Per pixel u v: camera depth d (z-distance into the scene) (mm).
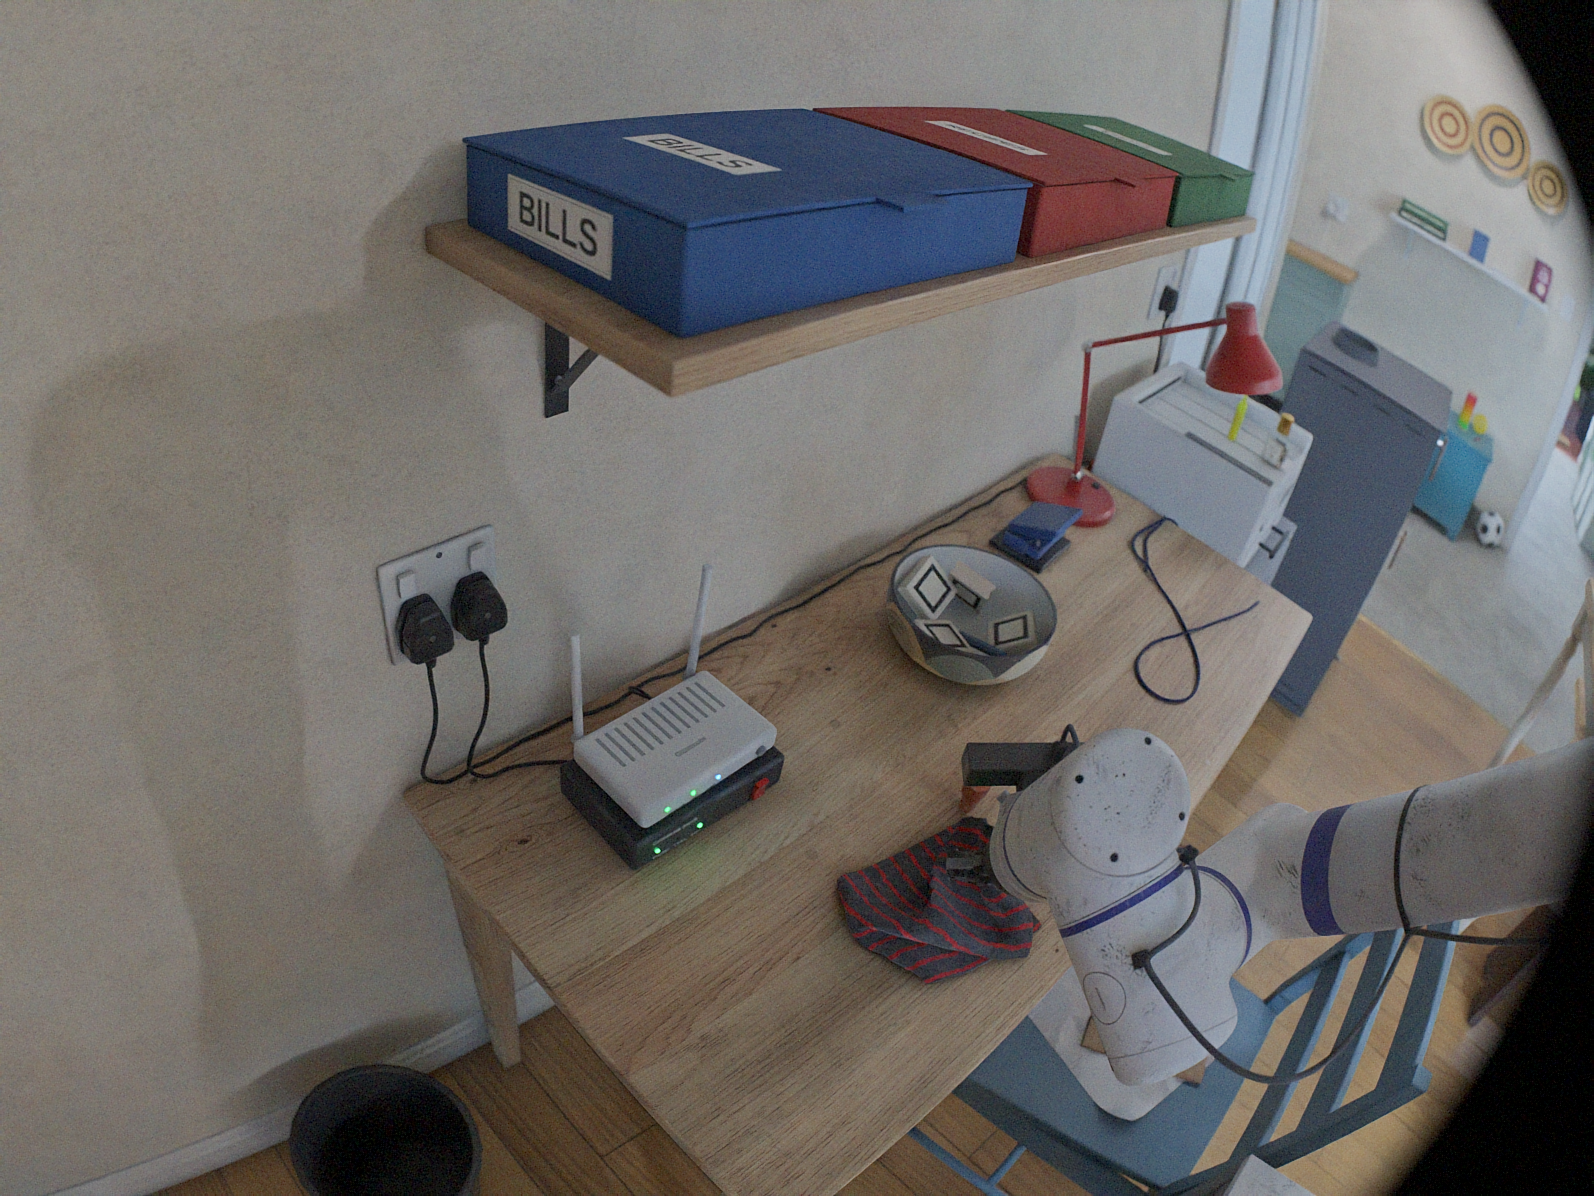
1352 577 1802
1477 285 2579
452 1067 1359
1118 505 1463
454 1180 1179
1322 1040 1241
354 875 991
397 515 786
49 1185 918
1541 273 2168
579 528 935
